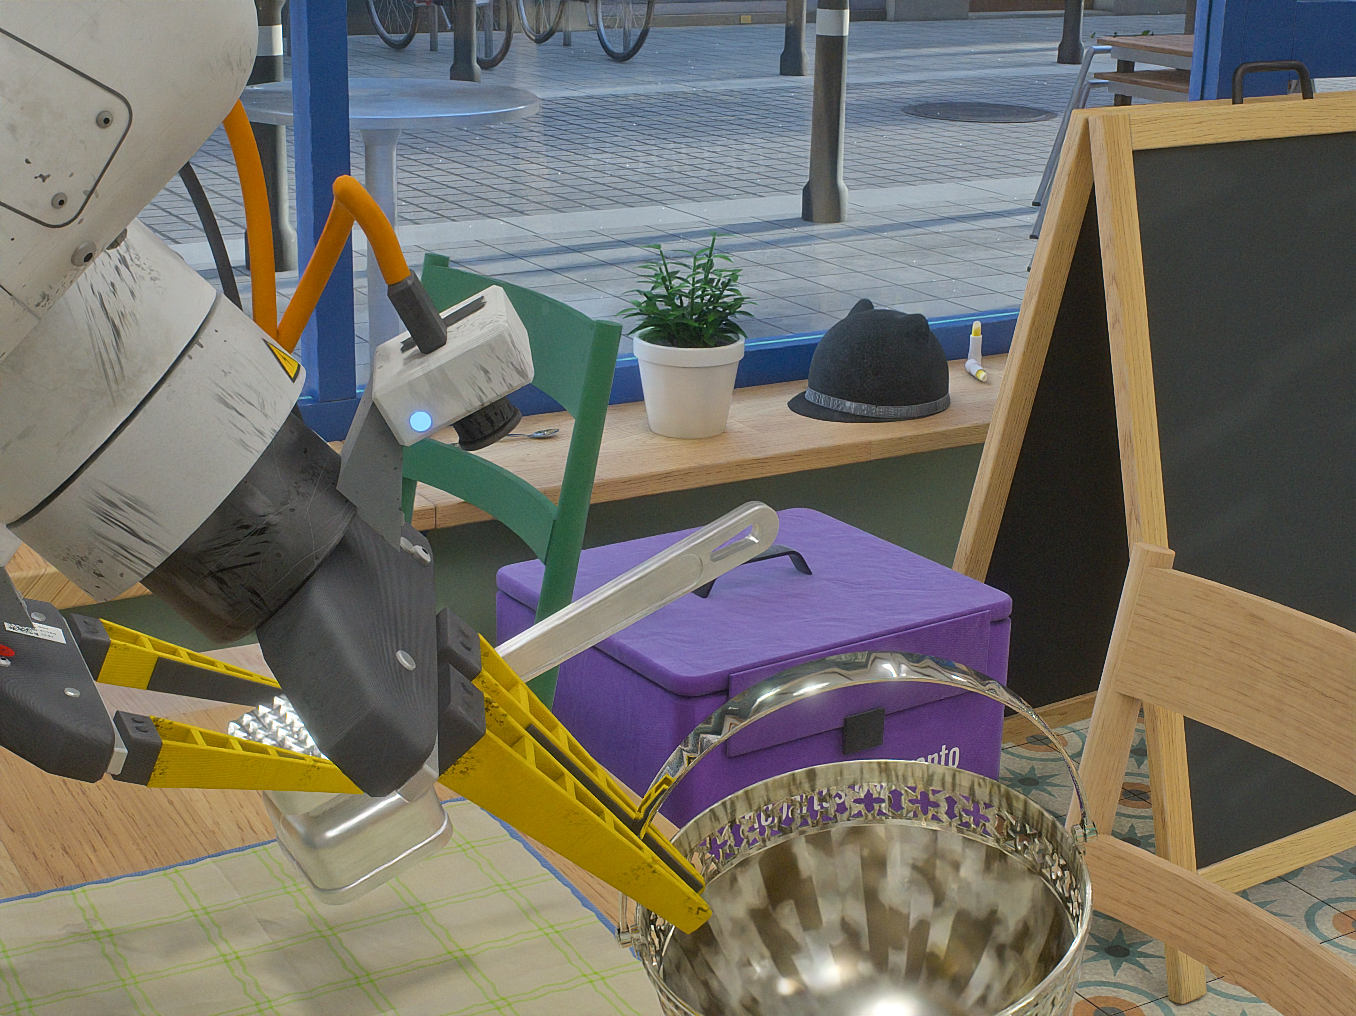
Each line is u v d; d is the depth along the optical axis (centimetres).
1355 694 106.8
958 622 210.8
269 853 95.5
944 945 63.5
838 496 286.5
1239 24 312.1
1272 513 230.6
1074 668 267.8
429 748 47.1
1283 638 110.8
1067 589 257.9
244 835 97.3
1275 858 231.9
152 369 46.1
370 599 50.2
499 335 48.0
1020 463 239.9
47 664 74.8
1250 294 227.5
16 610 73.6
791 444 257.9
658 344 261.0
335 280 249.5
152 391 46.8
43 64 37.1
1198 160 222.3
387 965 86.3
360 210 47.4
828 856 64.2
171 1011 82.5
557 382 176.6
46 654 75.7
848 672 54.1
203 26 38.6
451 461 191.3
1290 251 231.0
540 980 85.4
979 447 297.2
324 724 47.0
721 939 62.8
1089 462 247.2
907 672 54.2
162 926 88.9
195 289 48.0
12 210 37.7
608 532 268.8
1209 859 226.7
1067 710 270.4
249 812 99.5
